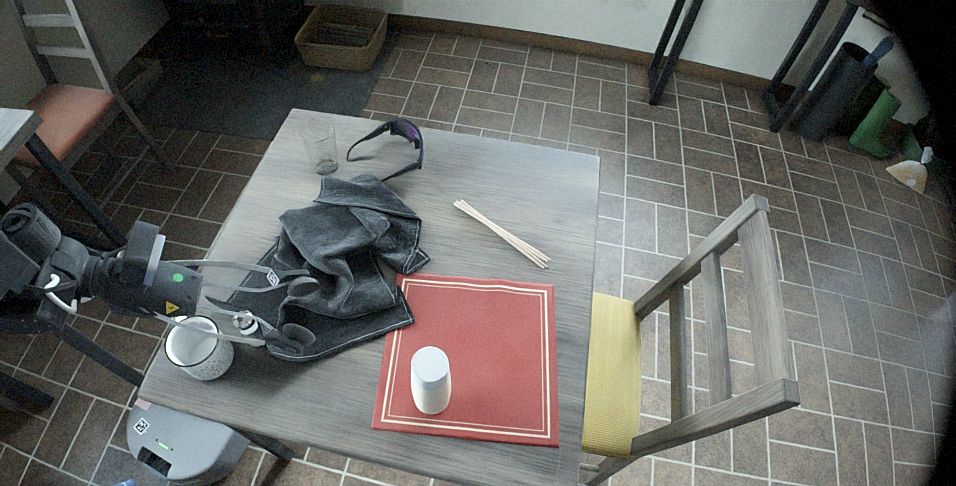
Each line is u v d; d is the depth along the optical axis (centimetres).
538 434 73.0
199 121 219.7
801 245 182.1
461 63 240.1
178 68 242.6
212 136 214.8
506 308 83.8
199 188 198.5
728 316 166.2
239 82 234.2
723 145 210.8
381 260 89.5
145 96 229.0
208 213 191.4
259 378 77.9
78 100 159.5
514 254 90.0
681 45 194.0
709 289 86.5
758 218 76.2
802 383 152.7
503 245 91.0
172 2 209.0
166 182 200.7
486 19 242.4
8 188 185.4
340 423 74.1
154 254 42.8
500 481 69.6
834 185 199.5
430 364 61.5
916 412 145.0
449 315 83.5
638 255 179.6
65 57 197.0
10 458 140.6
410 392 76.5
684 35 189.7
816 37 198.8
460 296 85.2
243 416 74.7
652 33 225.2
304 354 78.8
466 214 94.9
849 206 193.3
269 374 78.2
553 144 209.8
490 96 226.6
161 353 80.1
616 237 183.9
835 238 184.1
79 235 180.0
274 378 77.9
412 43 249.5
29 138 123.5
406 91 228.8
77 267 43.5
